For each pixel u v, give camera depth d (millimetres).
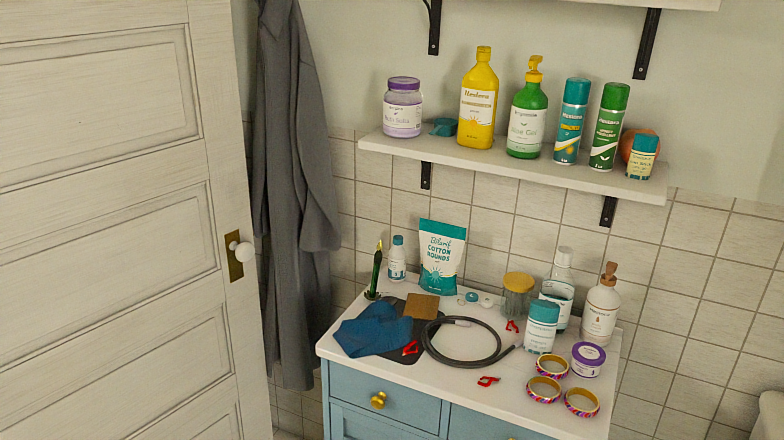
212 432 1611
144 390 1376
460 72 1263
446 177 1388
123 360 1308
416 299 1396
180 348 1422
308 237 1474
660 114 1129
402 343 1249
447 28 1235
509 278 1332
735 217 1151
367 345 1237
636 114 1147
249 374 1646
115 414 1332
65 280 1135
